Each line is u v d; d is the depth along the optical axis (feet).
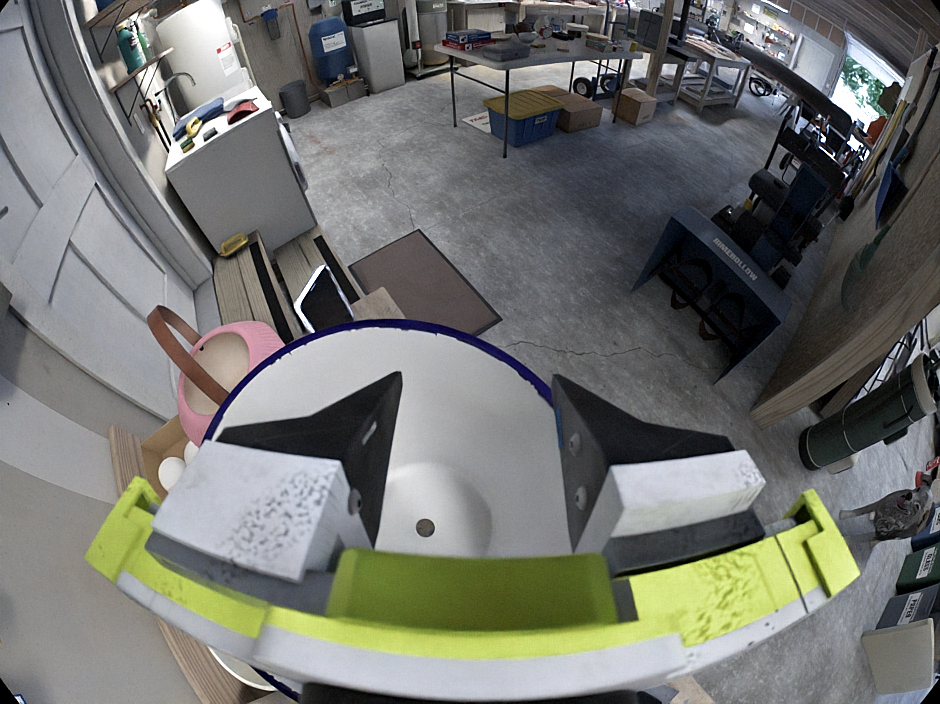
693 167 7.595
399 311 1.855
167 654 0.658
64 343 0.989
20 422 0.526
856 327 2.361
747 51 9.992
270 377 0.767
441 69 10.406
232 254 4.701
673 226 4.372
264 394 0.774
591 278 5.691
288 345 0.766
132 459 1.244
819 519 0.164
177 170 3.385
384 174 7.291
